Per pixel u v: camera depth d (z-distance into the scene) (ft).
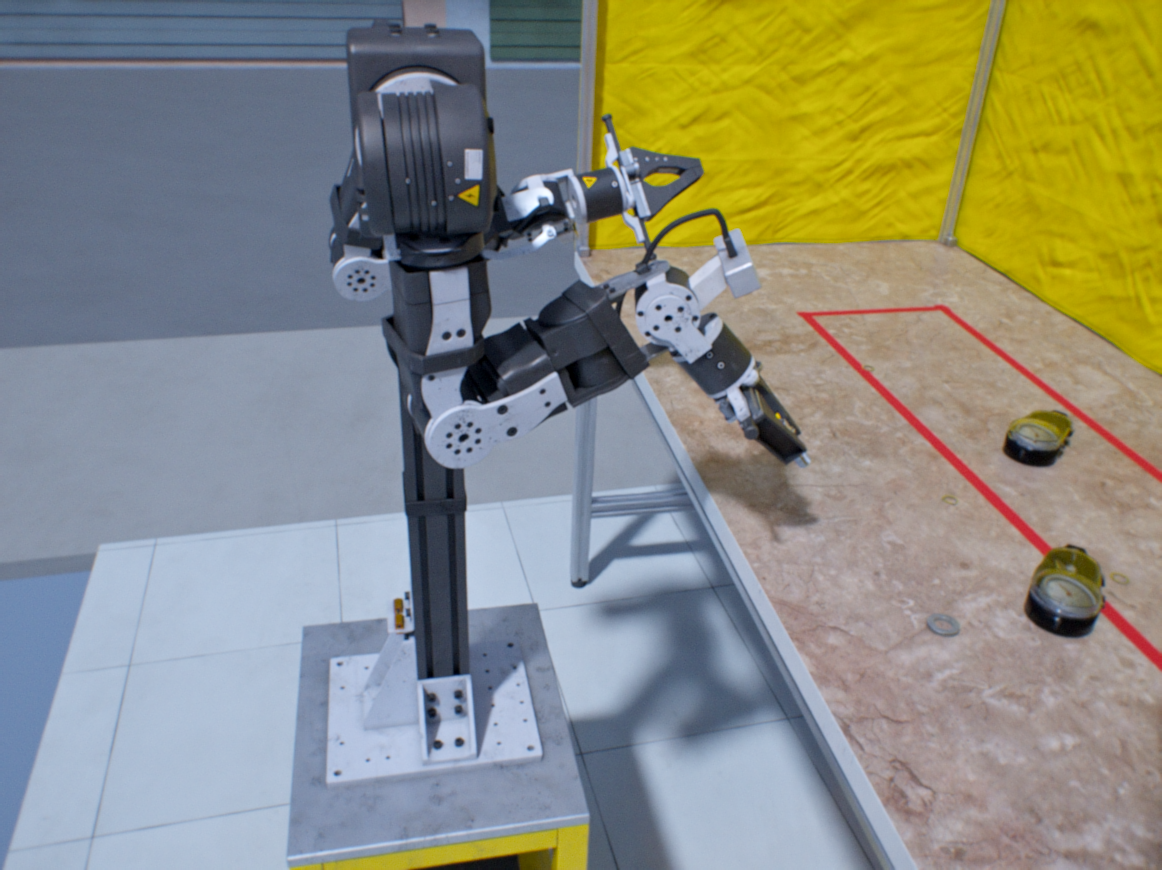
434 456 2.644
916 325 5.129
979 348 4.900
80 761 5.526
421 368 2.499
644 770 5.633
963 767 2.532
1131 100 4.810
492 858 4.147
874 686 2.778
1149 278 4.742
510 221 3.581
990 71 5.841
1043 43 5.408
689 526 7.798
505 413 2.670
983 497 3.680
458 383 2.577
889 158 6.093
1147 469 3.912
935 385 4.508
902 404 4.324
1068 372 4.692
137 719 5.813
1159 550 3.423
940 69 5.872
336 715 3.801
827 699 2.725
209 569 7.077
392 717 3.736
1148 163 4.730
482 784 3.581
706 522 3.795
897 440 4.038
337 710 3.823
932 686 2.787
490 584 7.057
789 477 3.748
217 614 6.656
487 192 2.246
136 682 6.074
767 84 5.705
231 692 6.033
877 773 2.503
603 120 3.768
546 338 2.672
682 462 3.952
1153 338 4.730
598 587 7.077
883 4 5.610
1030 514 3.591
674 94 5.630
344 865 3.362
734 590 7.111
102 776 5.442
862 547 3.366
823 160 6.002
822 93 5.799
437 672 3.672
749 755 5.762
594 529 7.709
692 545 7.575
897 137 6.038
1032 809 2.424
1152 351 4.743
